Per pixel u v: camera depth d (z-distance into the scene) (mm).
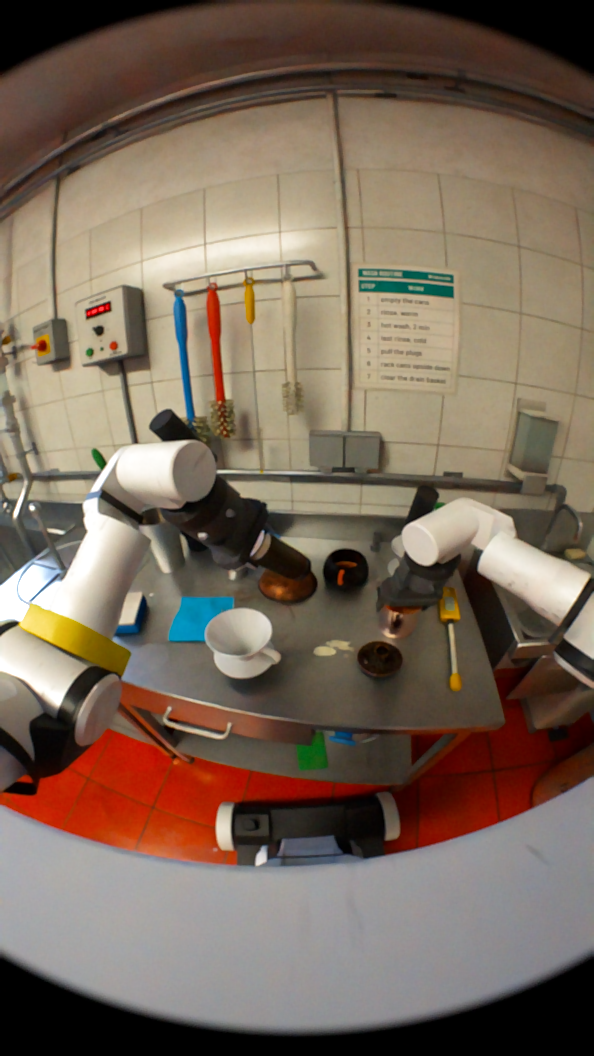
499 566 323
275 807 714
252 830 613
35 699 162
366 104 288
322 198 493
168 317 710
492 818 649
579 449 689
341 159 418
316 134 375
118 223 554
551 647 548
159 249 603
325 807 705
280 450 867
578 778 508
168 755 987
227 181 481
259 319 690
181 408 846
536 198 360
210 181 482
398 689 490
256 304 670
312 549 914
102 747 978
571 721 861
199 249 600
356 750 872
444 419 743
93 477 1027
